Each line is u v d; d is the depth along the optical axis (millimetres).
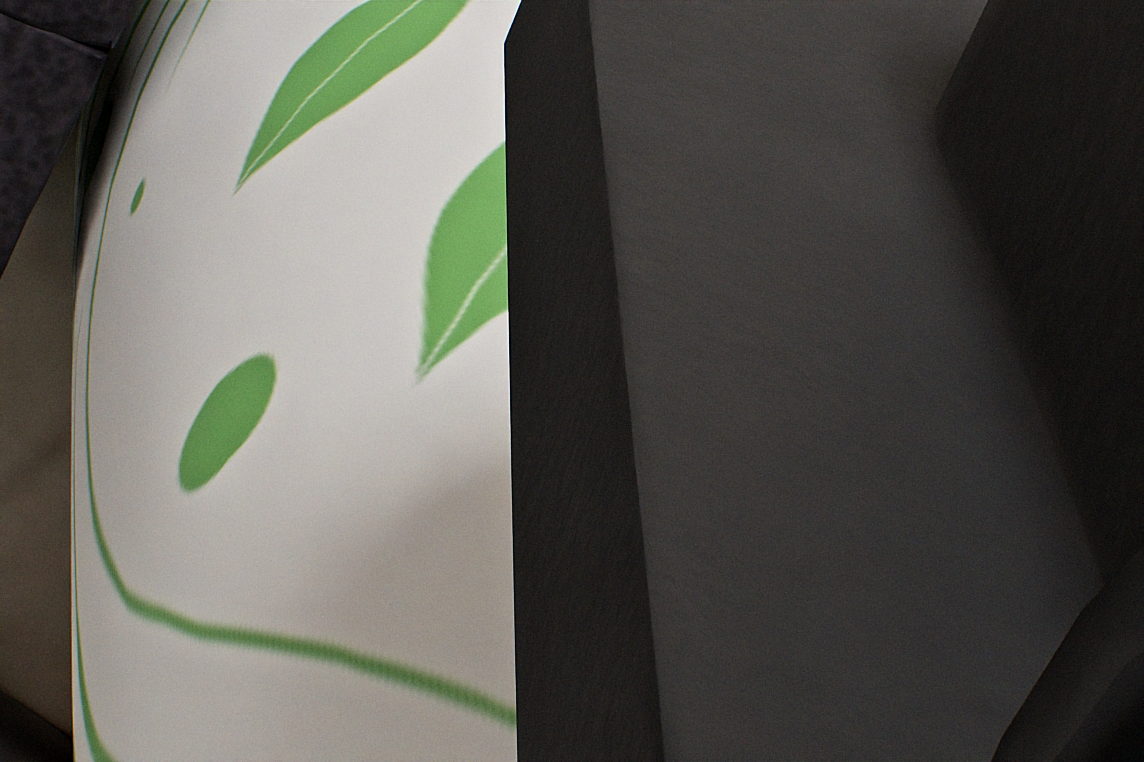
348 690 73
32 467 162
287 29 116
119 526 98
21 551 165
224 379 95
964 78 50
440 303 87
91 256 124
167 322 104
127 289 113
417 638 73
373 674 73
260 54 116
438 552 75
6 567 165
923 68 55
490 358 82
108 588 97
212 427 93
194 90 119
